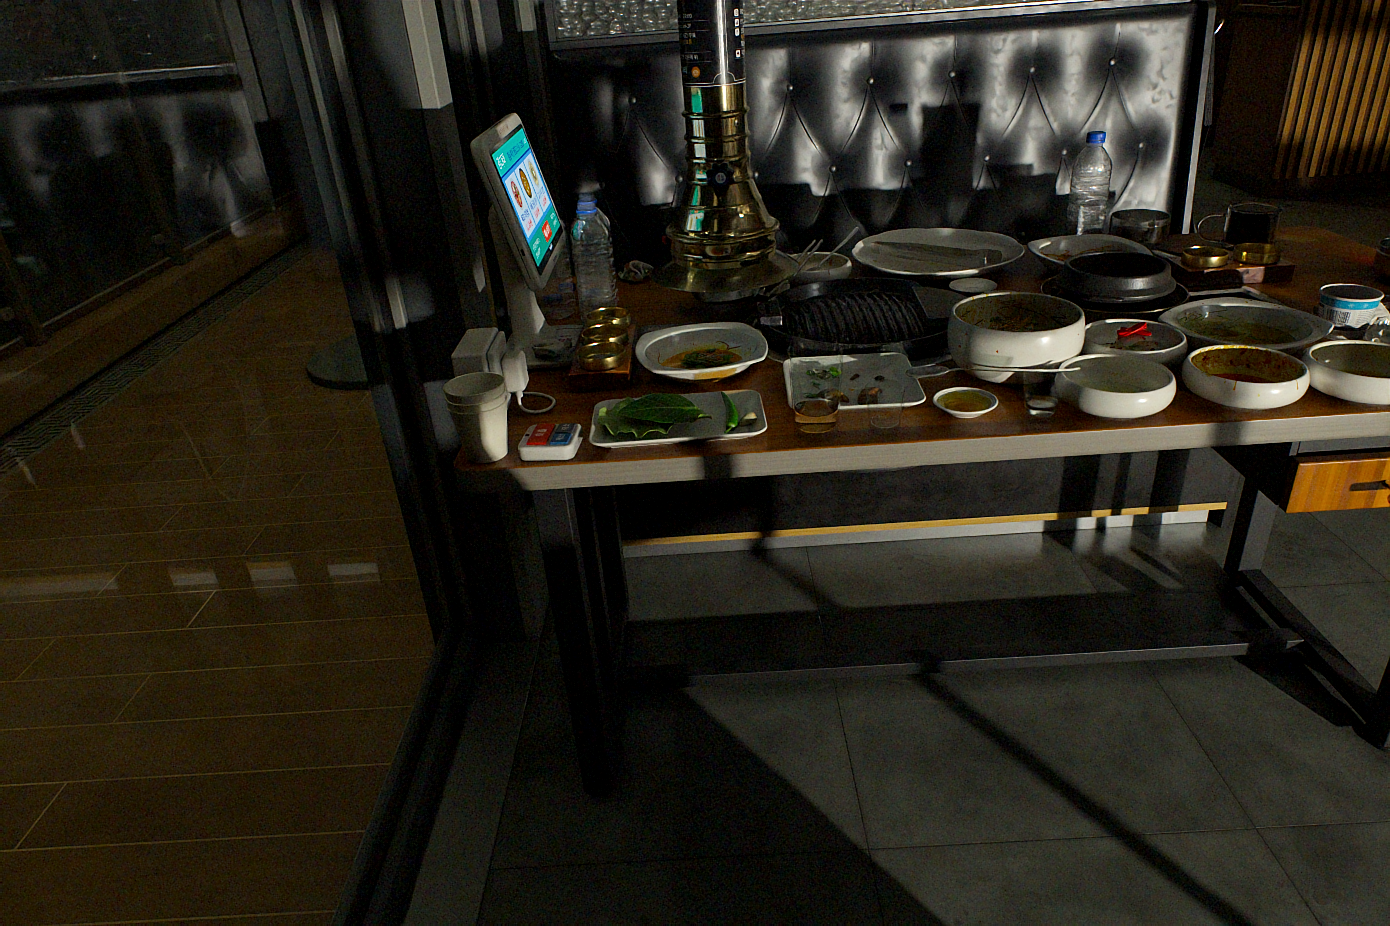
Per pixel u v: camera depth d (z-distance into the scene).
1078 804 1.489
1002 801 1.505
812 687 1.775
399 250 1.563
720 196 1.417
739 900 1.377
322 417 3.109
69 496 2.716
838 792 1.545
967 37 2.110
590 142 2.192
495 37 2.366
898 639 1.883
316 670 1.924
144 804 1.627
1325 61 4.497
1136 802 1.485
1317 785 1.490
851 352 1.309
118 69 4.039
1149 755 1.569
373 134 1.475
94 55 3.960
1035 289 1.552
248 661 1.966
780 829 1.486
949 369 1.195
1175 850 1.402
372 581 2.206
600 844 1.484
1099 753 1.581
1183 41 2.110
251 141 5.230
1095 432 1.086
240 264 4.751
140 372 3.630
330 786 1.635
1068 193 2.243
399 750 1.604
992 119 2.175
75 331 3.576
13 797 1.664
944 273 1.555
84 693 1.909
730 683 1.760
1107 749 1.587
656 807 1.543
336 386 3.323
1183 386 1.174
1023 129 2.185
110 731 1.801
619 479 1.111
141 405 3.320
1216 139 5.228
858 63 2.133
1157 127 2.188
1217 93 5.966
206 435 3.042
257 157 5.272
